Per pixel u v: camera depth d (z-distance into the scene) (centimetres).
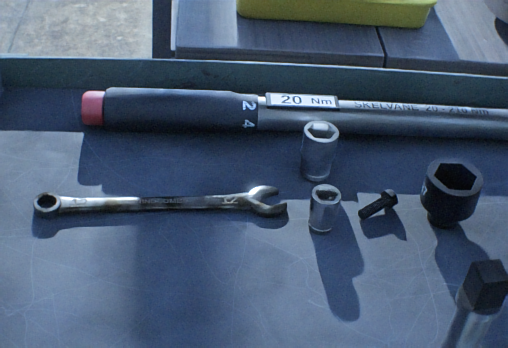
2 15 240.0
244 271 48.1
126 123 56.4
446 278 48.7
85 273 46.8
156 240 49.6
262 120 57.3
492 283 26.6
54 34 232.0
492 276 26.8
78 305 44.8
